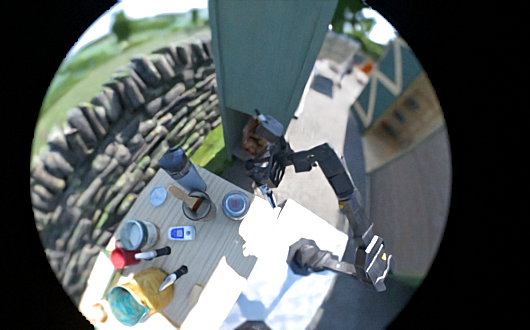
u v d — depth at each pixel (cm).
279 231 59.2
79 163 46.8
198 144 151.9
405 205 68.9
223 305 31.7
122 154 74.6
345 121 199.9
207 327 27.3
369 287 14.6
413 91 102.0
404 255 50.5
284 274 49.5
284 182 136.8
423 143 60.0
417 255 39.7
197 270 37.1
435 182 43.0
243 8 27.1
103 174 63.9
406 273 40.9
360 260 17.0
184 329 25.6
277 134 21.3
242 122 128.3
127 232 34.3
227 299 32.8
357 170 147.6
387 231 78.5
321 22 21.7
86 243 58.1
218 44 43.2
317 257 42.6
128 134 74.2
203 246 41.2
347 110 221.9
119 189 79.2
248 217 46.6
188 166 31.6
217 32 38.1
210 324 27.9
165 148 110.6
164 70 72.0
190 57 85.8
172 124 107.7
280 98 56.3
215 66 54.4
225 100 74.7
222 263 38.7
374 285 13.5
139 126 80.1
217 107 156.4
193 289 31.8
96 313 18.6
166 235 42.0
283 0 20.8
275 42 35.1
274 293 45.3
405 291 62.2
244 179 137.4
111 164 67.9
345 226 113.1
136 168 91.0
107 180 69.0
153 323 24.3
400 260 51.8
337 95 253.1
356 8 559.7
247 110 73.8
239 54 45.3
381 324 50.6
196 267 37.6
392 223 76.6
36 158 24.7
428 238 36.5
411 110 114.1
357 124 194.3
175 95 95.0
